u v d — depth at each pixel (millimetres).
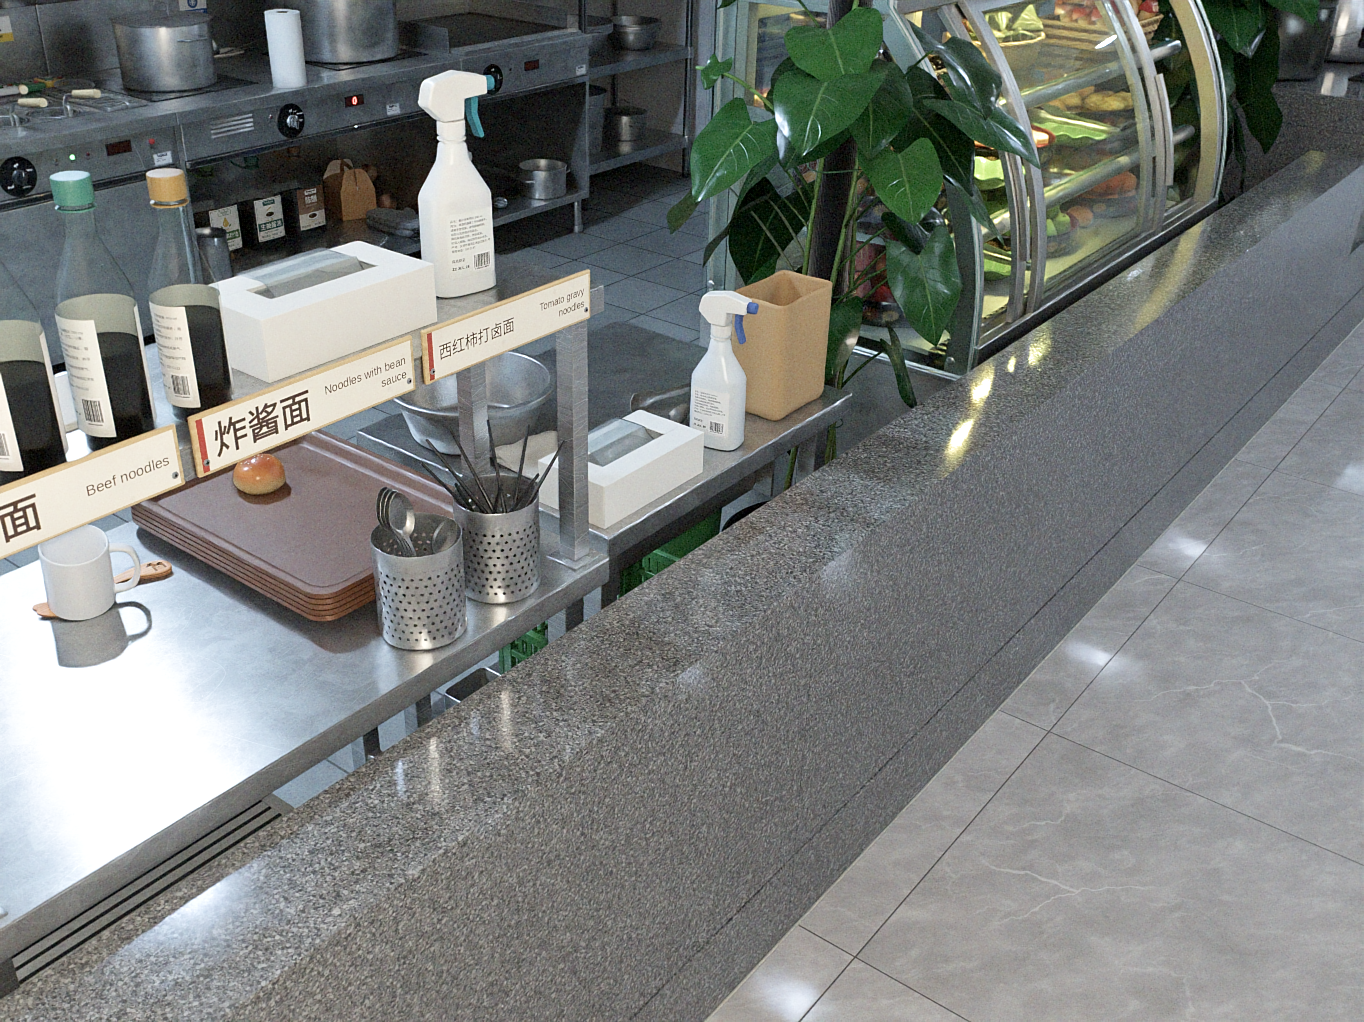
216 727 1541
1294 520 3715
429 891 1455
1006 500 2541
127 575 1798
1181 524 3678
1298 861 2538
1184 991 2259
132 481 1232
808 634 2023
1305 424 4275
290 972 1312
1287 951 2342
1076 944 2343
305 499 1944
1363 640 3202
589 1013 1846
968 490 2365
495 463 1804
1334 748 2839
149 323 4251
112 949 1322
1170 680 3039
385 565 1629
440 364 1504
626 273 5378
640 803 1771
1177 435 3422
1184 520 3699
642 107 6744
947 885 2460
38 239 3876
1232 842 2579
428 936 1480
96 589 1706
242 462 1947
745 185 2542
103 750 1500
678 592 1921
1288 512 3755
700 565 1987
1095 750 2813
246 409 1309
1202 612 3291
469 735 1627
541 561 1880
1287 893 2464
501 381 2310
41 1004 1262
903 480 2243
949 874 2485
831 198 2479
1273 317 3876
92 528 1723
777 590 1932
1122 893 2454
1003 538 2597
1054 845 2559
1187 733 2871
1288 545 3592
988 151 3233
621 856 1776
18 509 1150
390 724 2828
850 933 2352
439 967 1517
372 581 1743
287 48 4357
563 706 1682
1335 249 4280
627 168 6779
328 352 1460
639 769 1740
